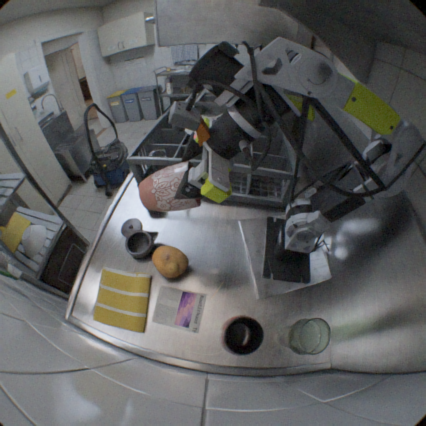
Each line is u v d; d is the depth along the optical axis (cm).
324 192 27.9
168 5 37.6
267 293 37.8
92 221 157.1
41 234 72.7
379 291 20.8
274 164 56.4
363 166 16.0
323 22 16.8
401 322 12.9
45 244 72.7
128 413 7.7
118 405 8.4
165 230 50.0
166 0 35.1
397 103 16.8
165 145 57.7
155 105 262.9
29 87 95.4
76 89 260.8
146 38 168.5
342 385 14.0
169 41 53.6
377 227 25.0
